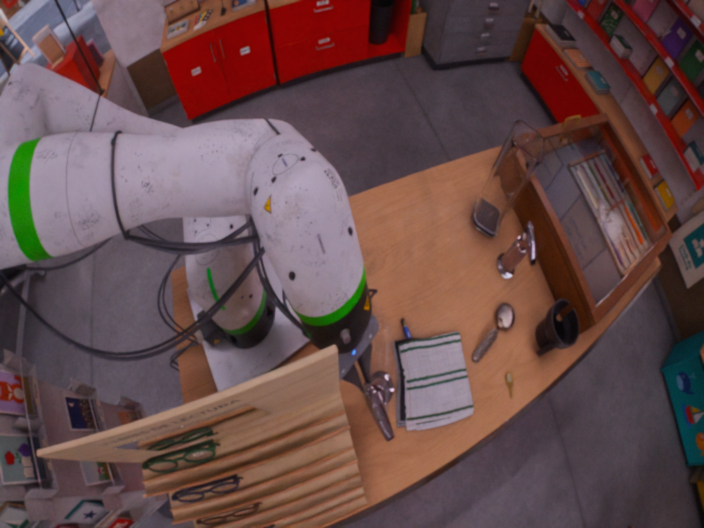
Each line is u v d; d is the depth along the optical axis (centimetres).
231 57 192.6
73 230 25.4
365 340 45.3
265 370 66.2
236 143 33.9
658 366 147.5
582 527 117.8
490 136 218.8
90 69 143.7
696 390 111.5
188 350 68.9
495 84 244.3
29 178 20.7
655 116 130.8
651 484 118.1
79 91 33.9
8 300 166.5
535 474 133.3
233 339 67.1
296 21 190.1
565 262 66.5
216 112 227.2
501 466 136.8
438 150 211.3
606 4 153.3
